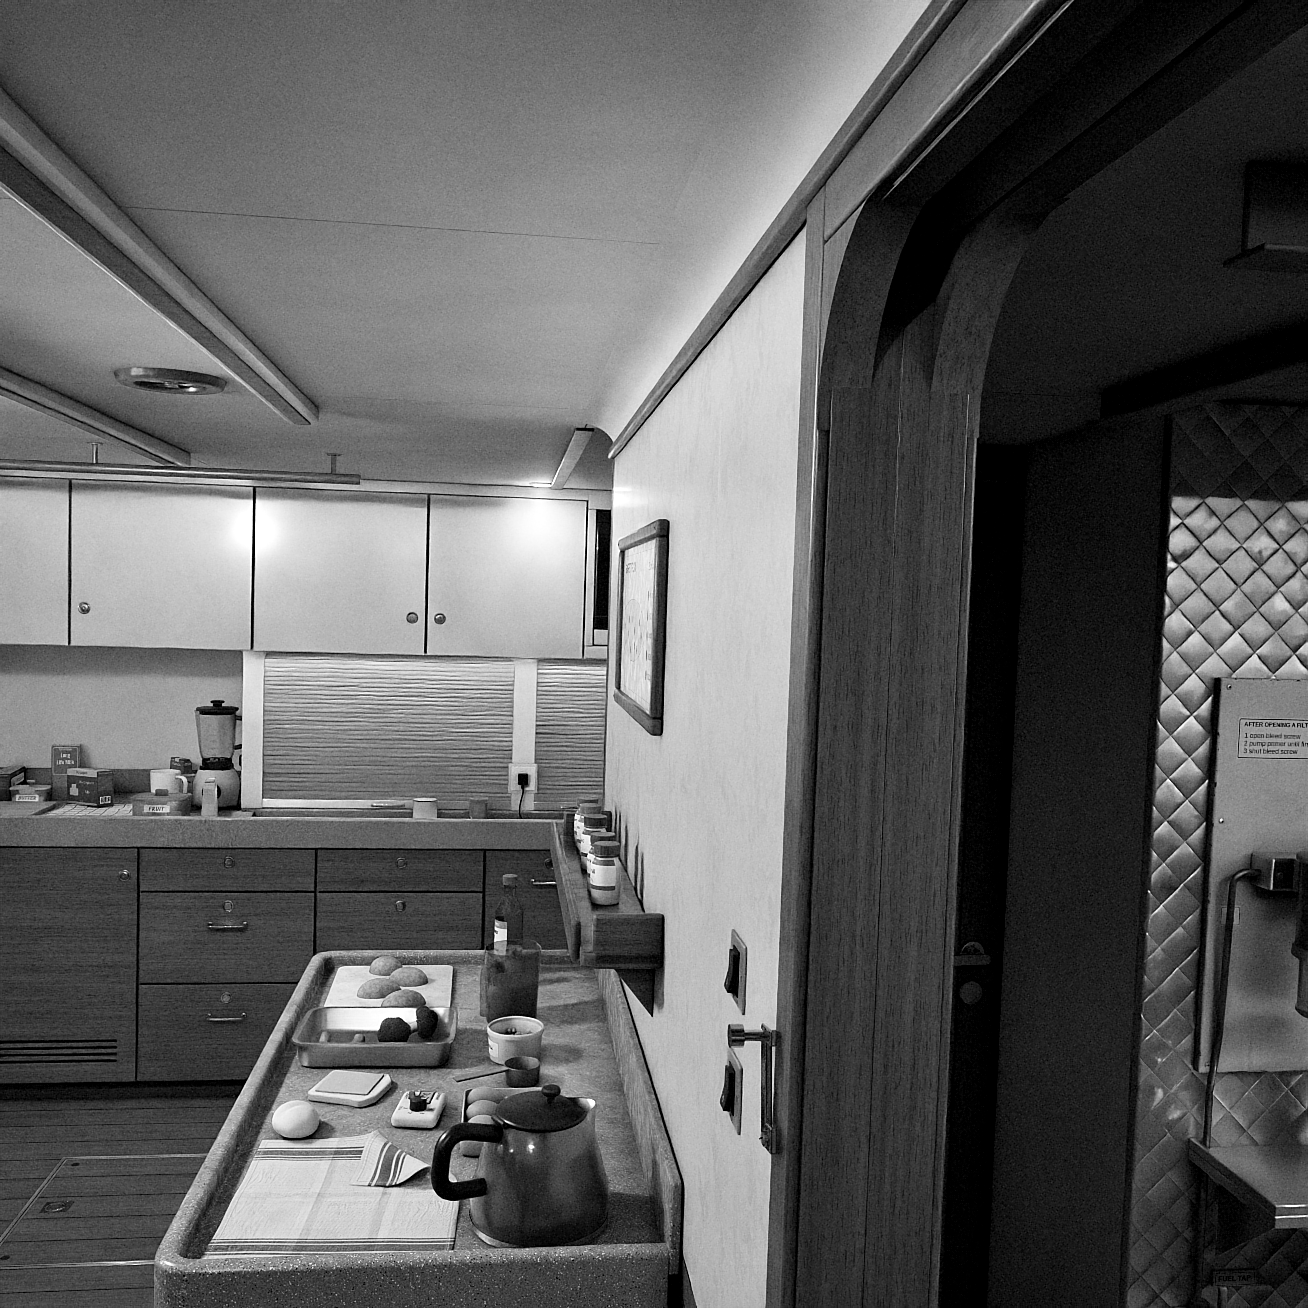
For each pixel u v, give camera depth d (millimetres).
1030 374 1853
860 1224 886
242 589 3903
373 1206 1537
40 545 3819
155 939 3955
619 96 879
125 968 3948
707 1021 1276
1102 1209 2244
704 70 831
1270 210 966
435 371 1987
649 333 1623
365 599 3953
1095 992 2290
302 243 1277
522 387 2113
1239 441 2014
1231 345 1614
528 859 4092
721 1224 1172
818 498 855
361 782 4184
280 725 4139
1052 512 2521
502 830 4061
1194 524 2012
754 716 1079
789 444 972
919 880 877
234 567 3896
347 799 4181
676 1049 1485
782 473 994
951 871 883
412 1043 1979
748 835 1092
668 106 894
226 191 1117
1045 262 1260
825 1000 873
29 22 792
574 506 4020
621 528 2354
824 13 733
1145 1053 2055
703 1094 1289
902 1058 883
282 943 4007
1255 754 2029
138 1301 2881
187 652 4527
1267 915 2049
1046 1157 2475
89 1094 4005
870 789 869
